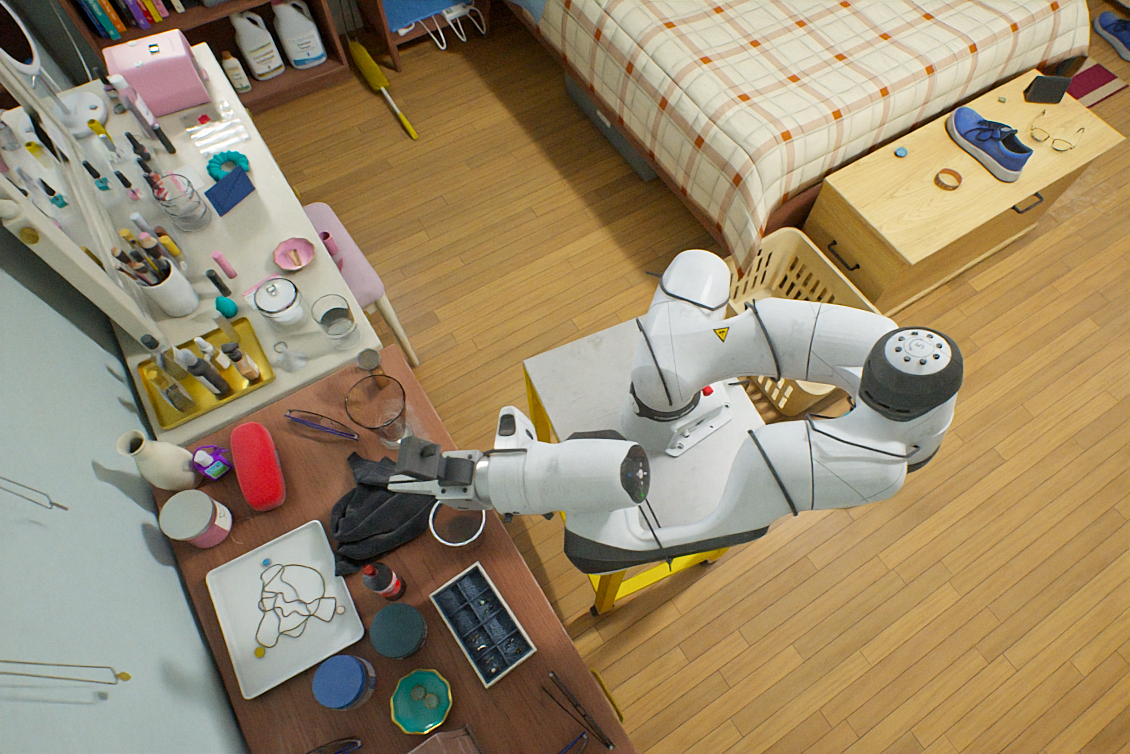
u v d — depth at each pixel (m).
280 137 2.618
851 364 0.841
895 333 0.755
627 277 2.364
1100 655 1.847
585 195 2.523
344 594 1.037
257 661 0.993
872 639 1.853
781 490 0.750
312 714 0.967
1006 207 1.937
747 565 1.934
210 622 1.019
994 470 2.077
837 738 1.744
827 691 1.793
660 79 2.016
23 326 1.020
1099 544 1.983
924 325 2.304
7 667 0.622
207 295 1.392
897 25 2.087
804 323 0.858
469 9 2.747
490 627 1.018
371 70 2.689
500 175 2.557
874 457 0.731
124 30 2.246
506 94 2.748
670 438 1.195
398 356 1.225
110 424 1.128
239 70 2.531
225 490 1.109
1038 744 1.748
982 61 2.068
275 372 1.318
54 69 2.218
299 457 1.137
